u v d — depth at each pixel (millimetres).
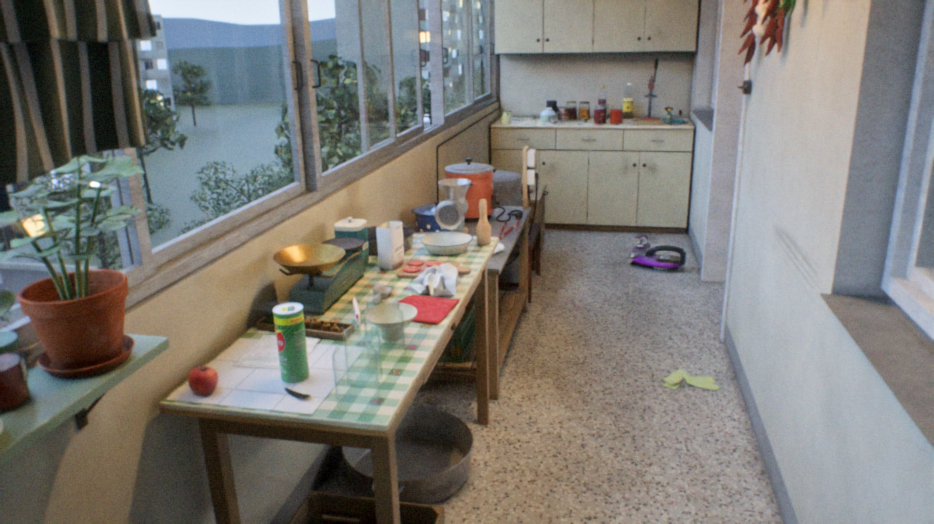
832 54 1928
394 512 1605
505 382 3209
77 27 577
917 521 1279
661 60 5586
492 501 2387
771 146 2659
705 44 5208
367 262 2445
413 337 1840
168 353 1596
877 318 1700
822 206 1976
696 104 5351
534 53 5772
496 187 4081
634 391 3099
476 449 2693
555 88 5823
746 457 2594
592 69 5716
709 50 5215
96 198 1195
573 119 5718
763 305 2690
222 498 1694
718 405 2963
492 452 2671
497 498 2402
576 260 4902
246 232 1960
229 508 1705
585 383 3181
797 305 2200
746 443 2683
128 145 669
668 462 2579
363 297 2130
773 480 2398
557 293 4290
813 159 2084
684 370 3269
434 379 3101
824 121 1985
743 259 3140
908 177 1694
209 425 1632
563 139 5403
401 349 1771
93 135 645
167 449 1604
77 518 1326
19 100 549
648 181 5367
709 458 2595
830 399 1830
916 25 1636
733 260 3397
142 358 1249
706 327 3747
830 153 1919
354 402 1518
